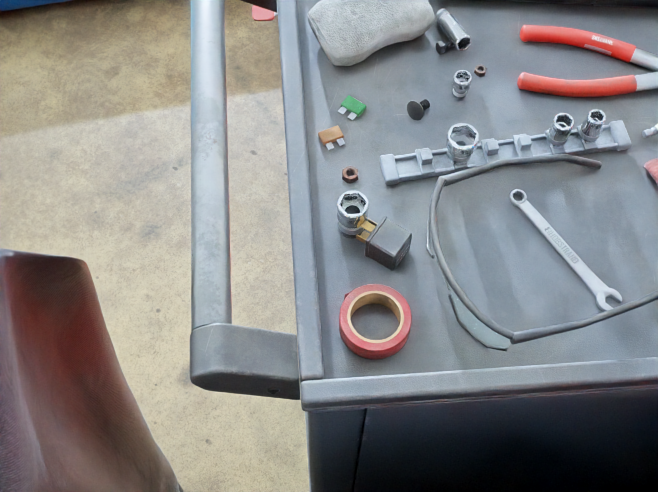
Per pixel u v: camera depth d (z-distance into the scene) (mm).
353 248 707
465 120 765
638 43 806
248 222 1811
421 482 914
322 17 781
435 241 665
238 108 1941
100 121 1921
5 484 583
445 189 733
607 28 814
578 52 800
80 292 813
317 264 700
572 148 749
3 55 2000
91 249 1779
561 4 826
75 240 1788
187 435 1608
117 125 1916
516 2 827
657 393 689
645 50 802
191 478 1573
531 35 795
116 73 1980
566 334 675
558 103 774
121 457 1058
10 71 1979
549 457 856
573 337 674
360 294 667
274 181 1856
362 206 694
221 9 780
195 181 695
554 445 815
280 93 1960
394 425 714
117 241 1788
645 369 645
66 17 2052
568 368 645
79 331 855
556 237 708
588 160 733
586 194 732
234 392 658
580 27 814
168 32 2036
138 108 1938
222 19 777
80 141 1896
